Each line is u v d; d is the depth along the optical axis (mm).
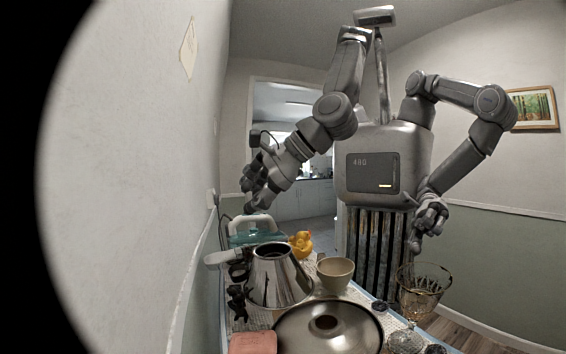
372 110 1731
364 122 665
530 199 613
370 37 385
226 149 1422
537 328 372
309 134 289
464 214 1003
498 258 762
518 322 514
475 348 623
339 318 277
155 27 112
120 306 62
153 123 193
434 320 1019
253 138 260
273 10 848
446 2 652
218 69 859
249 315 309
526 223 627
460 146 396
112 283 65
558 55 288
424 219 356
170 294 184
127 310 70
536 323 395
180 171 355
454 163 397
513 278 644
